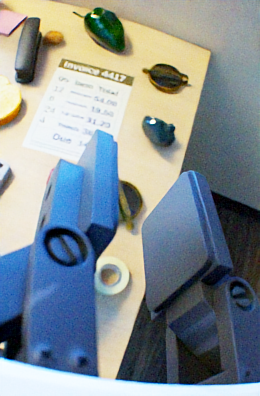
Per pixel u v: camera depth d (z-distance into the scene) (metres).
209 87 0.811
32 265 0.057
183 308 0.086
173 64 0.657
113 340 0.461
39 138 0.543
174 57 0.665
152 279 0.102
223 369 0.065
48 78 0.589
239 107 0.838
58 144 0.546
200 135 1.011
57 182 0.083
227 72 0.741
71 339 0.050
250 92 0.773
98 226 0.068
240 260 1.340
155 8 0.633
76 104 0.578
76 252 0.064
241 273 1.321
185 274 0.087
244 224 1.399
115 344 0.459
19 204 0.502
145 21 0.677
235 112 0.861
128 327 0.471
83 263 0.065
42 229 0.063
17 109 0.537
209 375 0.083
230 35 0.635
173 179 0.565
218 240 0.086
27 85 0.576
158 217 0.114
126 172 0.553
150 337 1.171
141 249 0.515
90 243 0.067
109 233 0.070
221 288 0.080
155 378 1.118
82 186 0.087
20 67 0.538
